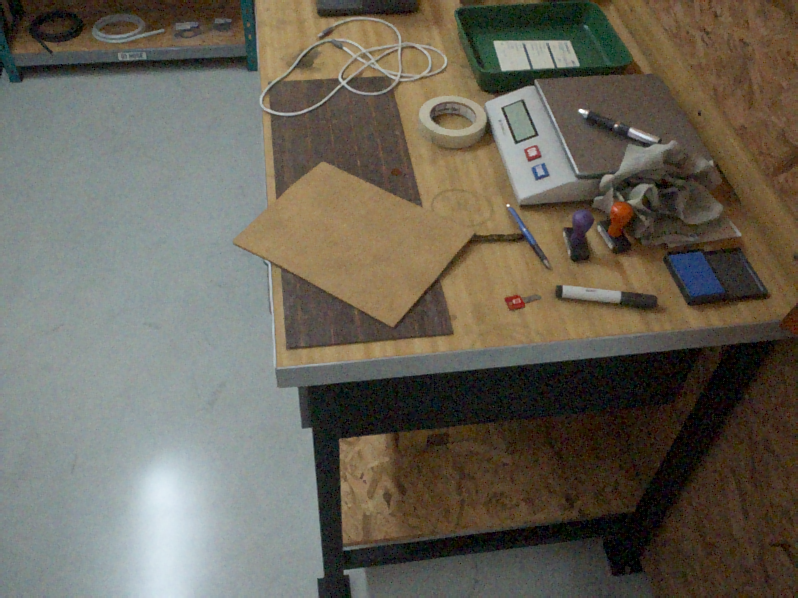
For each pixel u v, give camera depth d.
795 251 1.099
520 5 1.508
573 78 1.325
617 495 1.649
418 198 1.197
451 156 1.272
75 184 2.534
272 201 1.184
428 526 1.587
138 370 2.063
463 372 1.173
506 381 1.208
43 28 2.936
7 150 2.632
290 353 0.996
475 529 1.598
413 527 1.584
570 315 1.057
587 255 1.116
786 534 1.215
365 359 0.994
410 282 1.074
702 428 1.332
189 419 1.971
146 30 2.956
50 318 2.166
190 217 2.454
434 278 1.082
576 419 1.770
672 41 1.421
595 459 1.704
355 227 1.140
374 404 1.202
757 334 1.081
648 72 1.459
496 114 1.313
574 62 1.461
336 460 1.232
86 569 1.711
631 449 1.776
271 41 1.478
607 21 1.478
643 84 1.321
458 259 1.119
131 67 2.984
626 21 1.566
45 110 2.785
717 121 1.269
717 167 1.281
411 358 1.004
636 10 1.519
